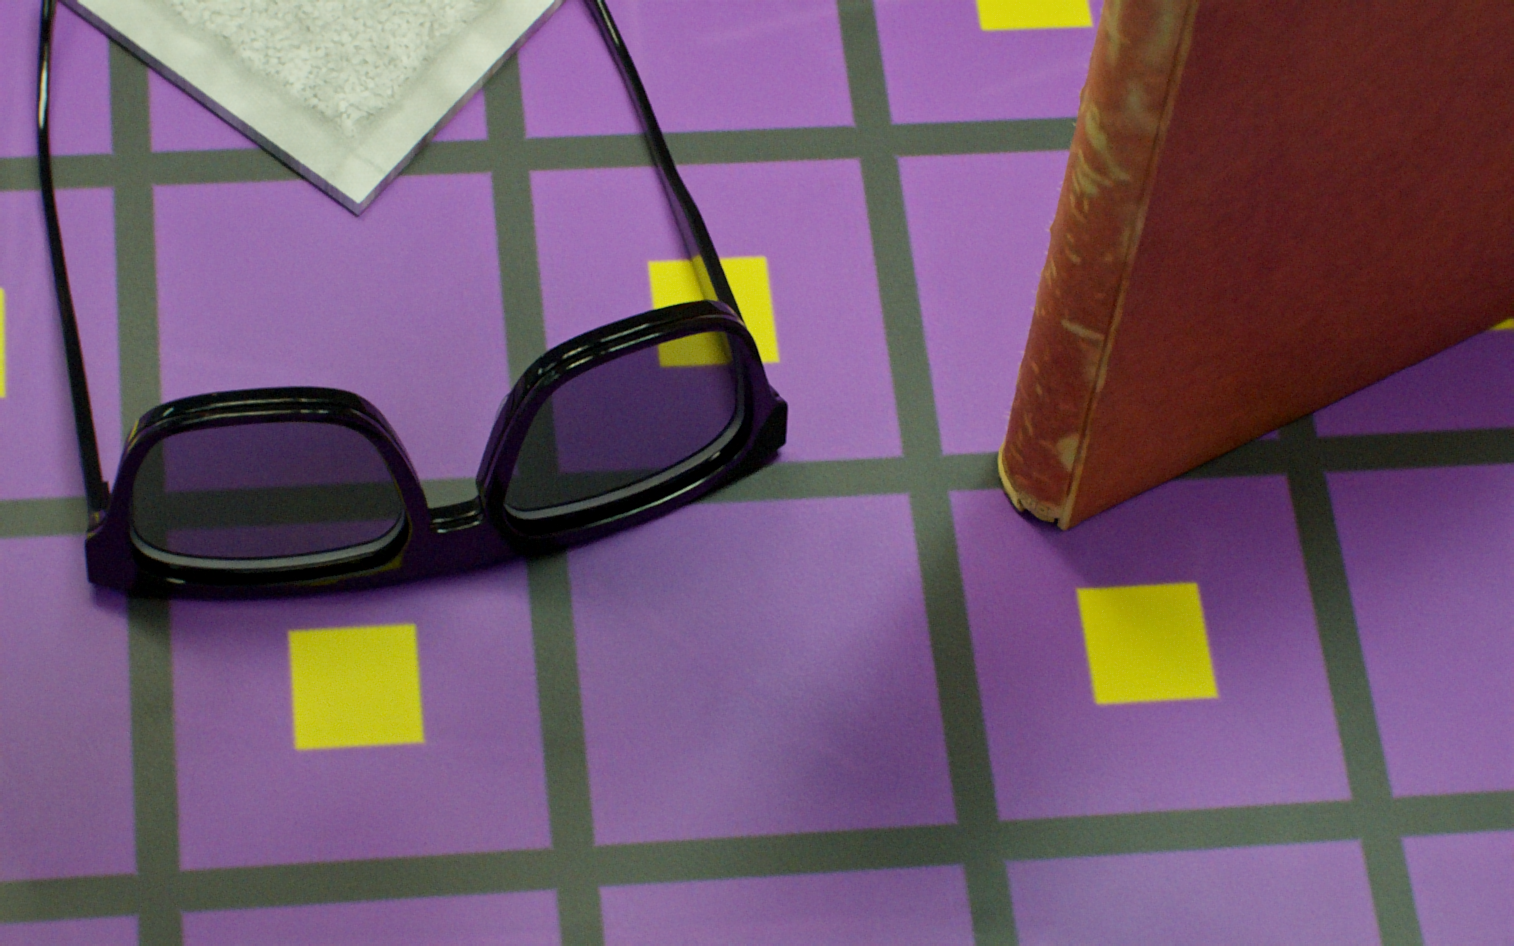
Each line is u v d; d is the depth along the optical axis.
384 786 0.821
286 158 0.896
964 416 0.879
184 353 0.870
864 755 0.834
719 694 0.839
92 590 0.838
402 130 0.900
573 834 0.819
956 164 0.914
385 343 0.876
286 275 0.883
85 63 0.907
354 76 0.906
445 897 0.810
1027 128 0.921
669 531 0.858
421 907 0.808
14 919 0.799
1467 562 0.871
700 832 0.822
